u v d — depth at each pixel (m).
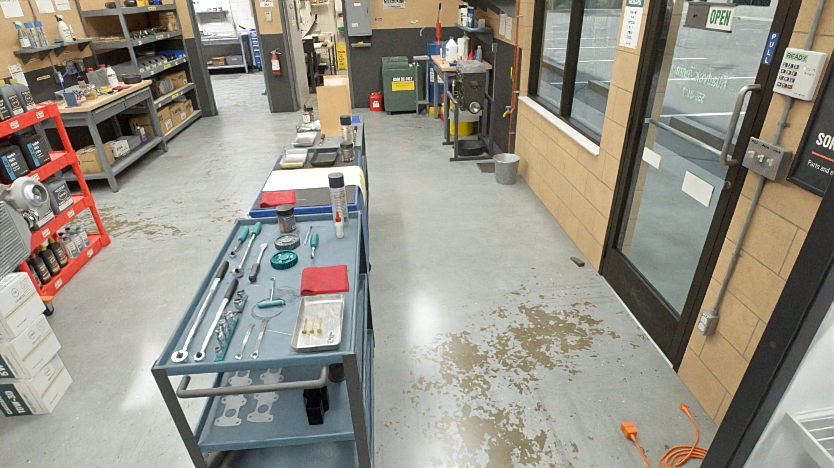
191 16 6.611
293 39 7.190
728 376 1.902
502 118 5.254
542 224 3.734
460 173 4.790
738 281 1.816
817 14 1.364
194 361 1.254
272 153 5.559
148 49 6.596
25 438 2.013
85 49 5.113
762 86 1.627
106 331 2.677
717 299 1.917
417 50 7.168
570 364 2.356
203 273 3.217
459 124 5.892
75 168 3.306
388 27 6.963
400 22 6.944
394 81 6.792
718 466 0.897
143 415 2.128
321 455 1.738
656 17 2.228
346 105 3.069
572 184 3.417
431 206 4.094
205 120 7.140
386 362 2.408
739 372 1.837
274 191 2.258
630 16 2.454
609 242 2.901
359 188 2.460
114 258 3.433
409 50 7.157
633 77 2.481
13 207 2.330
